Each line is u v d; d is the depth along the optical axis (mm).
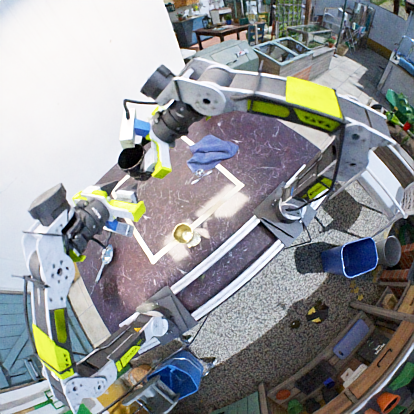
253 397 716
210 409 785
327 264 1080
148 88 209
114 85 658
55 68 385
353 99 147
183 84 184
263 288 1233
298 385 649
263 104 176
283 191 486
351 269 960
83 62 459
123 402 474
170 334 474
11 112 345
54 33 259
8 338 428
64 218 184
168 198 724
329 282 1110
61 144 665
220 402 838
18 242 722
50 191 182
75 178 870
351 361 605
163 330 426
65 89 492
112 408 614
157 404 582
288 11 1168
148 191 759
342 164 203
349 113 143
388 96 1042
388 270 892
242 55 1059
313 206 562
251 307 1194
